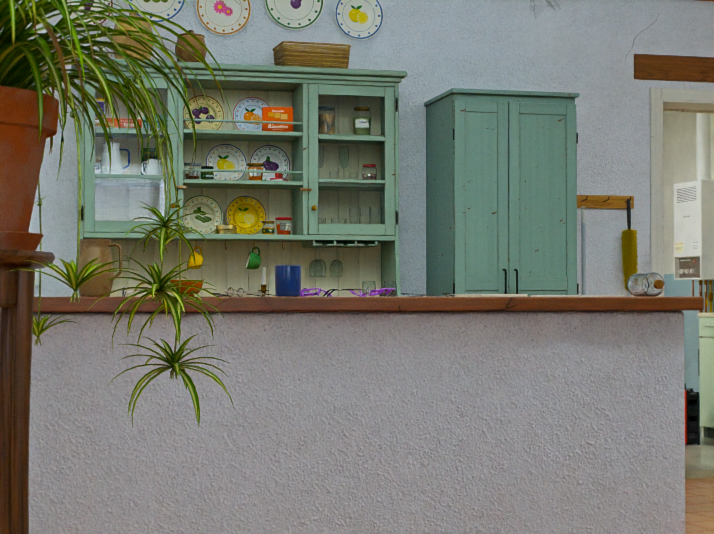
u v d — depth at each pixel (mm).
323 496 4024
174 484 3919
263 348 3991
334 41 6835
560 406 4211
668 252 10704
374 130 6849
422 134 6934
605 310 4206
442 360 4123
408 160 6913
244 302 3931
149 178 6299
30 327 2006
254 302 3938
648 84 7245
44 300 3795
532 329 4195
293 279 4049
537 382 4195
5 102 1959
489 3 7039
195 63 6322
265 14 6753
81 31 1997
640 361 4280
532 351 4193
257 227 6654
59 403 3847
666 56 7261
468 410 4139
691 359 10321
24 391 2001
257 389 3984
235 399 3968
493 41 7039
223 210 6654
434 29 6964
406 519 4083
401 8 6924
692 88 7306
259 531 3975
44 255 2028
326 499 4026
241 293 4126
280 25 6742
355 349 4058
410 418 4094
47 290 6466
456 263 6447
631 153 7211
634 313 4281
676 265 9967
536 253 6554
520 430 4178
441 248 6650
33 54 1887
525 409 4183
